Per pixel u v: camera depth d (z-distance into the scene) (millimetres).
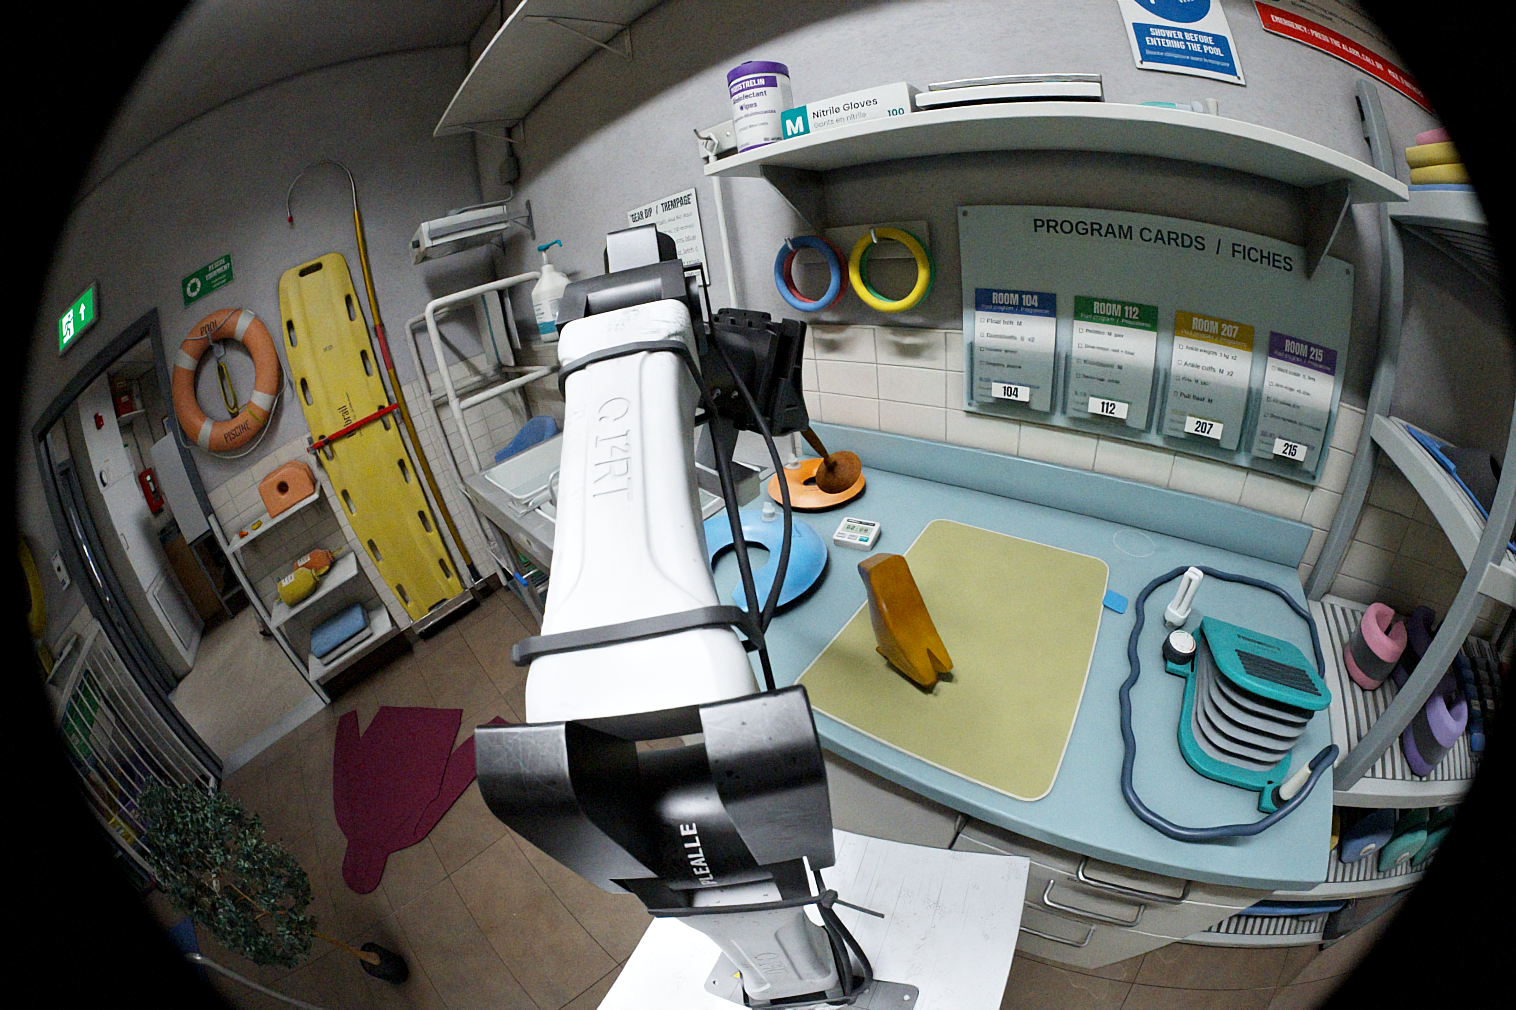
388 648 1797
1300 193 279
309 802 961
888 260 835
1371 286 235
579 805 90
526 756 94
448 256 1727
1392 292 183
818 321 1002
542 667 111
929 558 750
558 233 1467
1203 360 521
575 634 114
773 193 910
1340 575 414
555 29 756
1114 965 484
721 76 816
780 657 614
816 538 791
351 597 1626
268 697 1424
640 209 1160
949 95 434
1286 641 354
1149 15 285
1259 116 264
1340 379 340
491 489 1324
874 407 1010
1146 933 322
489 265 1910
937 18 512
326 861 756
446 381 1355
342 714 1441
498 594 2272
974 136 519
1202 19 222
